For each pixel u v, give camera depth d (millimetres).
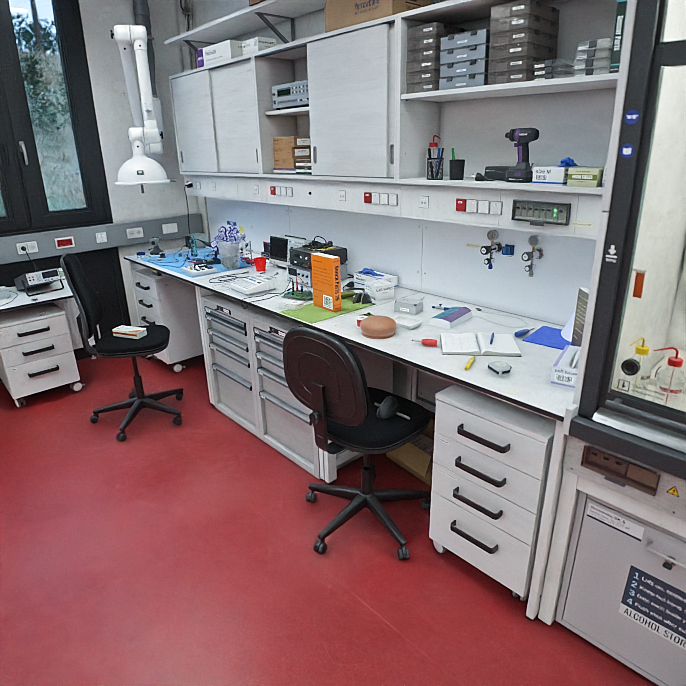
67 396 3705
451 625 1860
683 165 1619
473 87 2059
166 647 1794
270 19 3190
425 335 2188
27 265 3926
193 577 2100
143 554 2225
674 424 1294
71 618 1909
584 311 1904
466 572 2097
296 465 2846
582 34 1974
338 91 2628
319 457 2651
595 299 1401
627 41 1176
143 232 4396
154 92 3989
